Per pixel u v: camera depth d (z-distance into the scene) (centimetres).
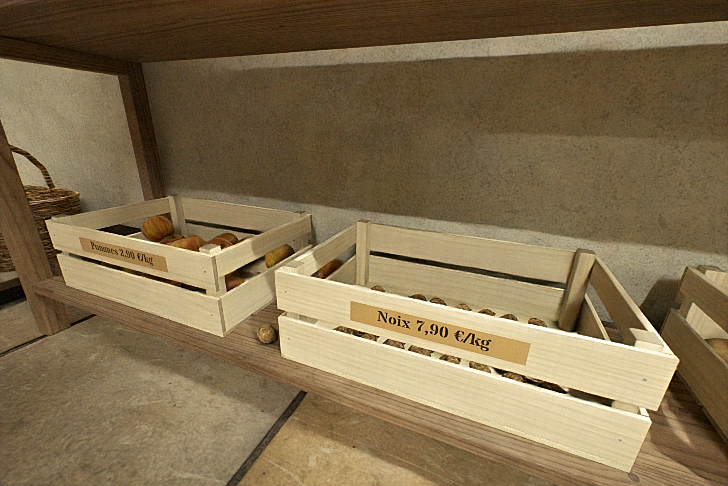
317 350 47.4
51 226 65.9
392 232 68.8
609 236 58.5
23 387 61.7
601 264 51.1
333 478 47.1
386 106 66.7
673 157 51.8
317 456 50.2
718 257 53.5
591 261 53.7
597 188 57.0
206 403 59.2
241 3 42.0
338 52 67.0
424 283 69.6
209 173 91.3
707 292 45.6
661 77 49.5
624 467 34.8
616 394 32.7
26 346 73.0
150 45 65.8
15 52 64.2
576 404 34.7
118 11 46.3
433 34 53.1
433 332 38.8
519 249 59.9
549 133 57.2
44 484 45.4
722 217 51.8
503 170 61.9
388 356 42.6
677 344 50.3
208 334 56.0
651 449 37.5
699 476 34.7
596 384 33.2
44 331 76.4
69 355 70.4
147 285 59.1
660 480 34.2
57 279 74.0
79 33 58.4
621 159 54.4
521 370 35.9
